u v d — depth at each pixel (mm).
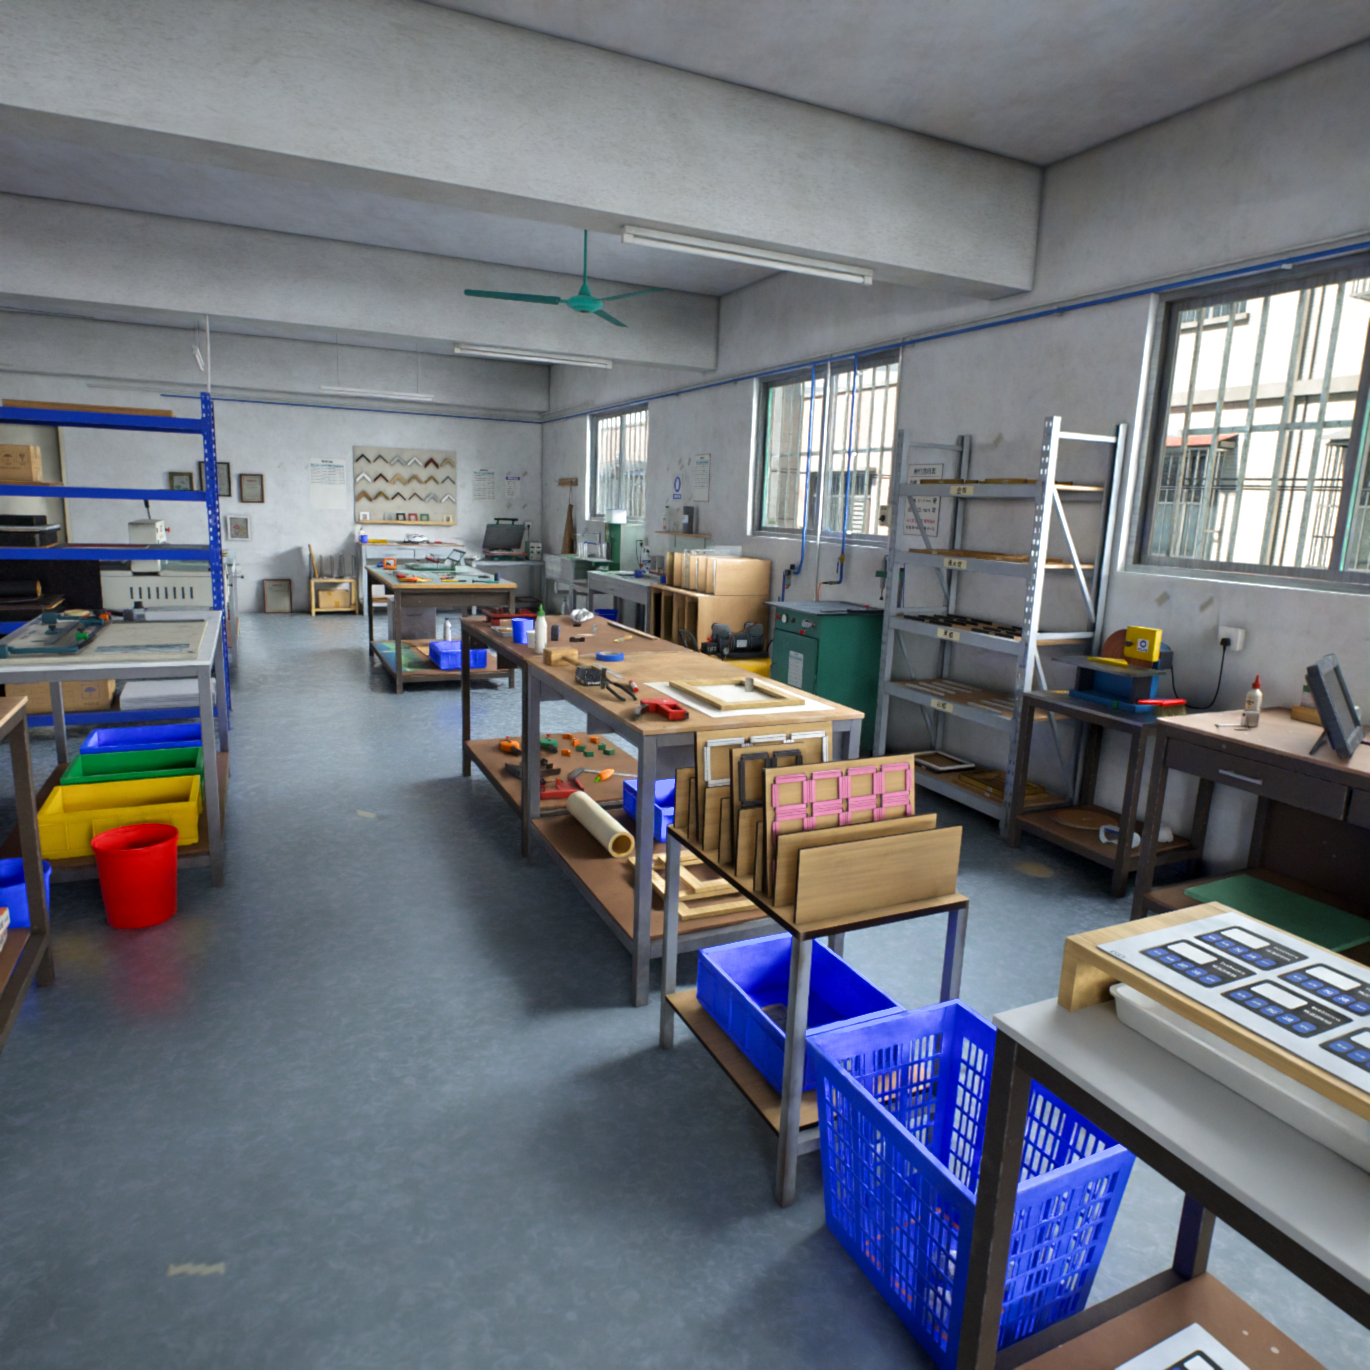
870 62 3440
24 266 5473
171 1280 1700
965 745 5100
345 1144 2081
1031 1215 1497
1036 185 4396
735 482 7354
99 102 2803
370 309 6341
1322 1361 1623
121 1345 1565
